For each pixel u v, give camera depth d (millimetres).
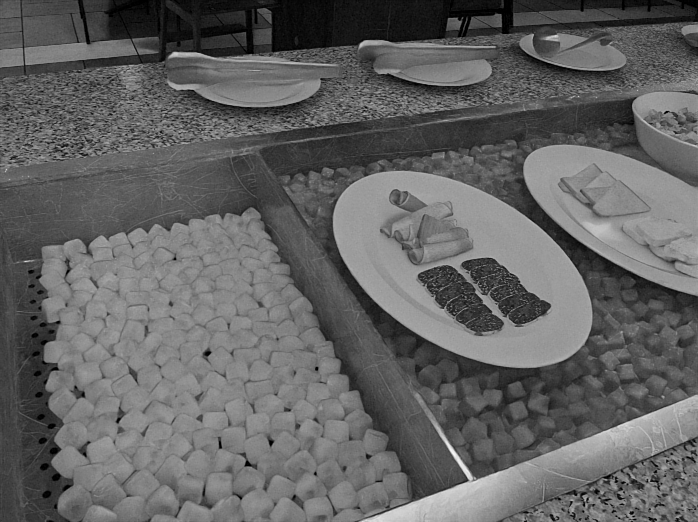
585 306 671
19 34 3782
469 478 481
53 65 3415
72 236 835
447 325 645
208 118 940
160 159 829
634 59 1296
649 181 920
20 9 4174
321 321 746
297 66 1039
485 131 1026
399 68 1078
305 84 1028
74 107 944
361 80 1098
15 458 570
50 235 821
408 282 715
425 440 540
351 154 947
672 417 532
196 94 1008
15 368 674
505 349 617
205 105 976
